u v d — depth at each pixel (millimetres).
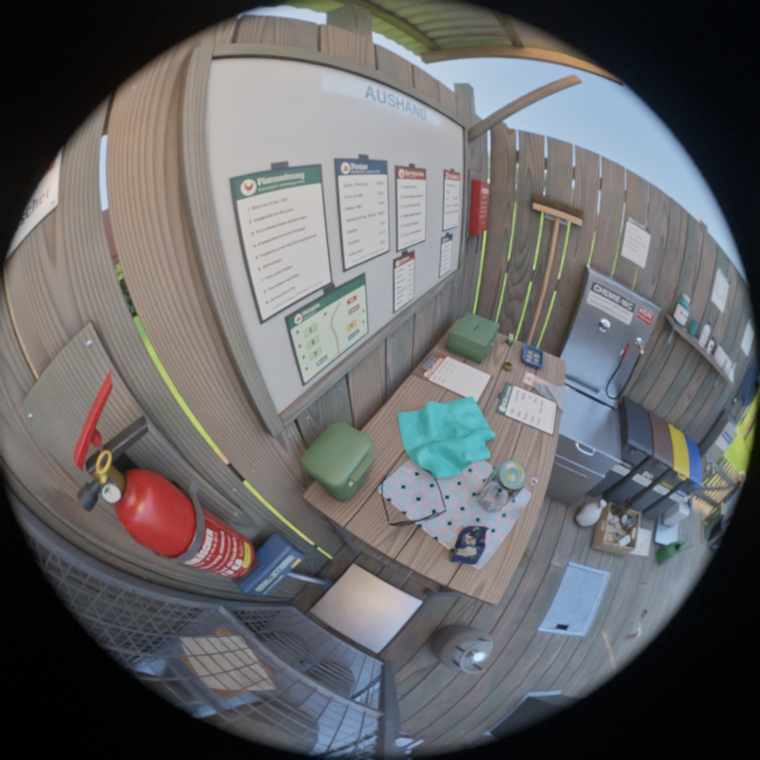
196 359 305
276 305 371
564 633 543
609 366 1044
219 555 273
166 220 187
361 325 583
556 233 948
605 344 1008
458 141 597
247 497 487
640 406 994
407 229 579
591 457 964
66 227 66
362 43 160
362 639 753
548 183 827
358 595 950
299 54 119
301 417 559
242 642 332
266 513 564
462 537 447
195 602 329
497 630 732
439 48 305
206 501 369
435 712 317
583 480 1060
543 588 856
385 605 904
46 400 93
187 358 291
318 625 819
